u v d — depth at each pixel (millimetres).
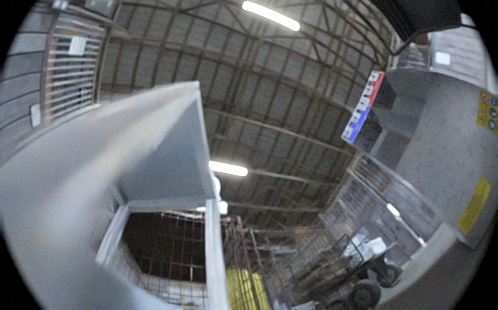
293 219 6794
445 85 200
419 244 1020
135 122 93
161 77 3937
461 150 148
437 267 166
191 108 393
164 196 539
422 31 259
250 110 5237
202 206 540
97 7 660
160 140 449
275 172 6084
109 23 1052
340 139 5310
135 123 93
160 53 2586
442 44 687
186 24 3428
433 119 262
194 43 3866
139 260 906
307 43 4338
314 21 3978
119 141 72
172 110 165
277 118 5388
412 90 463
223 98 5243
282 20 2548
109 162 54
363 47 3935
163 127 134
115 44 2667
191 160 498
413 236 1177
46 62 385
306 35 2864
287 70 4797
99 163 51
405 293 250
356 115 702
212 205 515
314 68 4629
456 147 168
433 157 251
